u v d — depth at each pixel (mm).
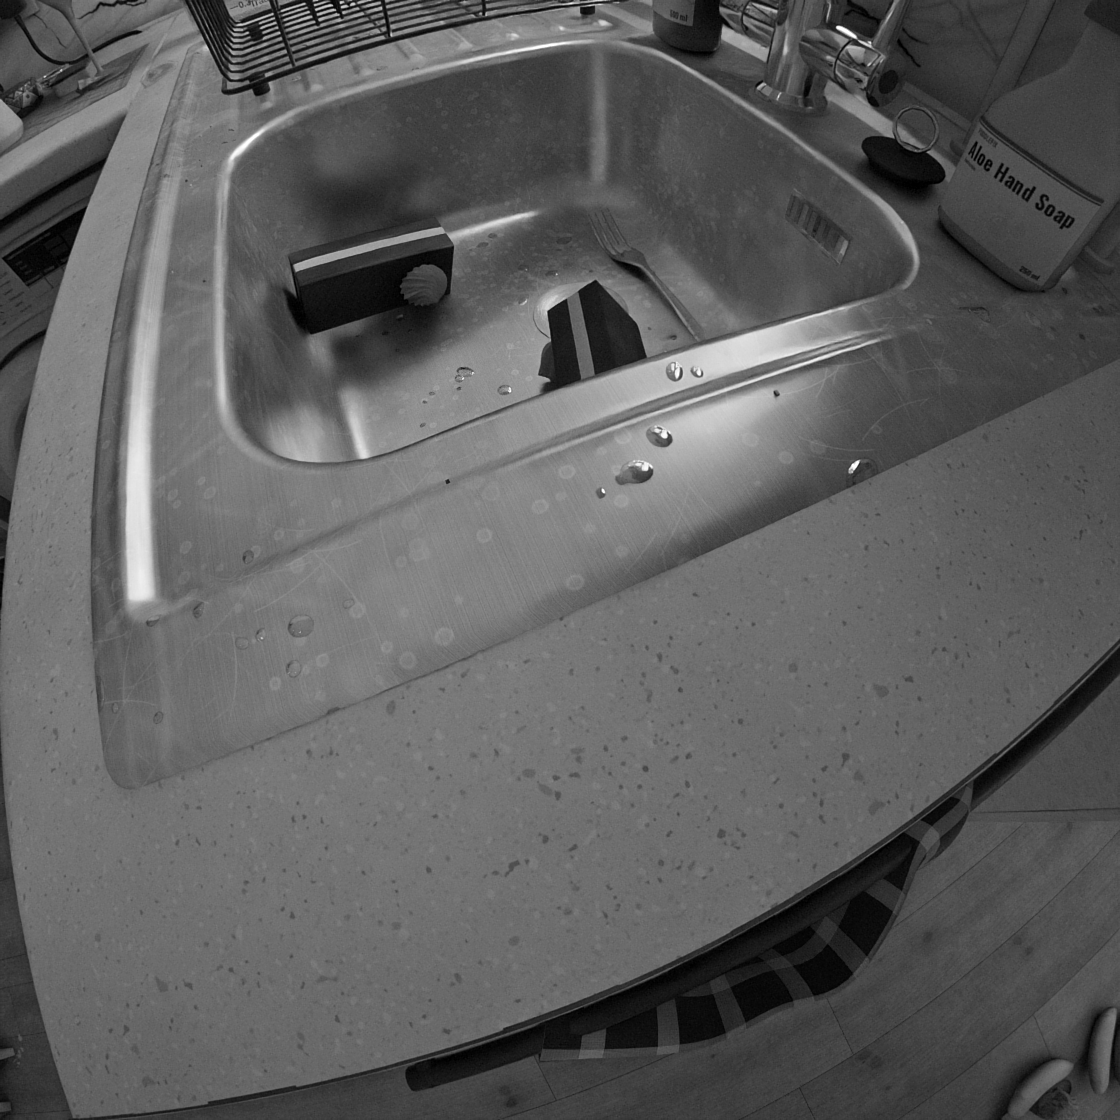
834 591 146
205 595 147
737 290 382
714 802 126
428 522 154
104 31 554
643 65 337
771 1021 775
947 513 154
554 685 139
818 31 224
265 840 123
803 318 194
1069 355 181
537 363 385
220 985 106
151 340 203
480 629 142
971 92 257
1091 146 139
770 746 130
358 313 384
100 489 165
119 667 138
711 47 316
